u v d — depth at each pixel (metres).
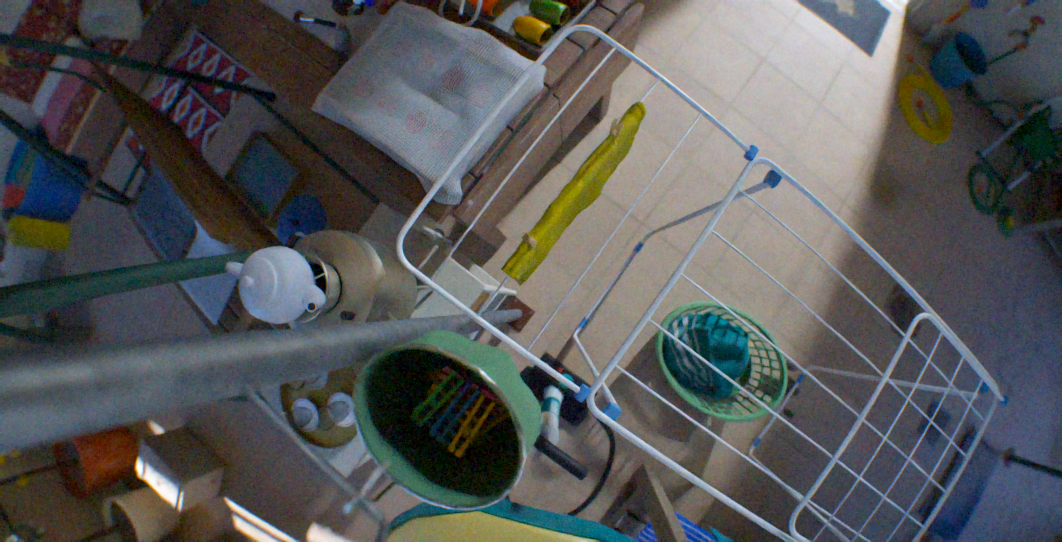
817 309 1.557
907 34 1.624
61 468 1.190
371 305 0.672
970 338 1.533
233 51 0.878
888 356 1.539
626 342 0.646
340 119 0.815
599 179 0.700
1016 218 1.560
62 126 1.259
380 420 0.393
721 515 1.517
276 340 0.244
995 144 1.477
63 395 0.089
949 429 1.511
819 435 1.528
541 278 1.581
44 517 0.966
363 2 0.842
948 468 1.493
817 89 1.609
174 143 0.940
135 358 0.131
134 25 1.320
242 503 1.545
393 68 0.832
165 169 0.697
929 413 1.519
